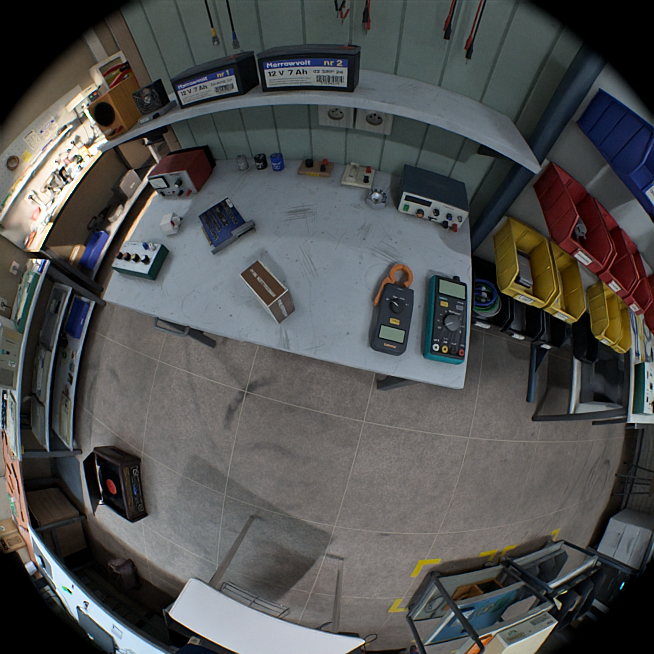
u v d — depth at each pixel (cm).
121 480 92.1
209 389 127.9
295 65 21.1
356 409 125.7
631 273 23.7
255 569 100.7
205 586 39.1
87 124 67.5
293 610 90.2
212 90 24.9
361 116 43.5
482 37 11.6
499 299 76.1
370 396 127.2
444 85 29.5
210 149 62.0
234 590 93.7
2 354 40.5
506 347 132.4
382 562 102.9
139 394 126.3
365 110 41.4
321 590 96.9
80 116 52.6
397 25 16.1
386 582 97.9
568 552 79.9
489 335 134.2
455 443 120.3
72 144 65.2
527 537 97.1
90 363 130.3
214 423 123.6
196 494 113.0
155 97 23.8
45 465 90.1
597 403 78.3
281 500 114.0
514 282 57.1
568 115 13.8
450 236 58.1
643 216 16.4
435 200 51.6
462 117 25.6
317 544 107.1
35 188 52.5
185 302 54.1
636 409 36.1
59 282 102.9
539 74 12.5
